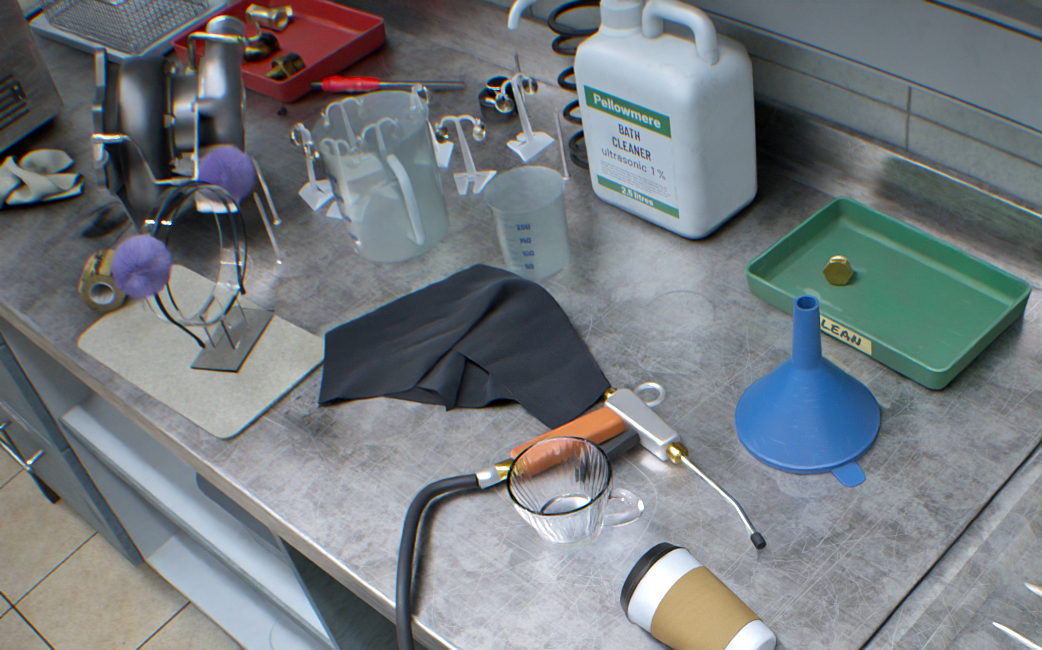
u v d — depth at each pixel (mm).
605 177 1169
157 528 1944
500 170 1253
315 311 1142
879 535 960
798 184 1213
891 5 959
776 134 1183
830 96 1122
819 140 1152
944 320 1087
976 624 920
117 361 1118
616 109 1084
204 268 1194
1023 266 1104
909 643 905
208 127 1180
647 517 979
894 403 1037
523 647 916
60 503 2212
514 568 957
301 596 1469
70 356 1134
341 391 1068
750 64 1066
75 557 2134
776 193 1206
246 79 1372
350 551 974
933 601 925
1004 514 967
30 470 1804
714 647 856
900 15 961
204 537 1527
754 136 1132
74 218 1271
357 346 1104
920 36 965
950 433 1016
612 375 1069
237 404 1072
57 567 2125
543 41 1294
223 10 1460
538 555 963
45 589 2096
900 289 1112
